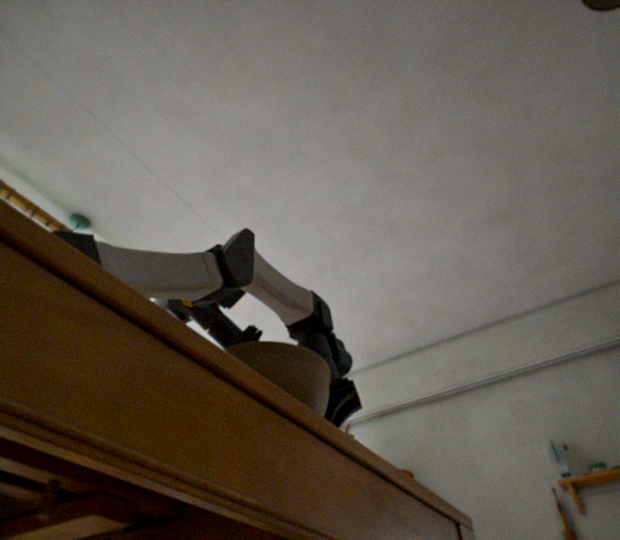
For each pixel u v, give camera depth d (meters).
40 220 2.306
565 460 2.661
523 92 2.039
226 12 1.781
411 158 2.272
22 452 0.362
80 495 0.437
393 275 2.887
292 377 0.542
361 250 2.723
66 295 0.283
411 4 1.774
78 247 0.469
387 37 1.859
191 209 2.475
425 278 2.914
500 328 3.231
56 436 0.244
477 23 1.828
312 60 1.919
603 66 1.962
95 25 1.805
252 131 2.149
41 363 0.253
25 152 2.205
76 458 0.256
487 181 2.382
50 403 0.249
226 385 0.376
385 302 3.079
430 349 3.446
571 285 2.993
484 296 3.055
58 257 0.281
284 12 1.785
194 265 0.637
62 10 1.764
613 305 2.898
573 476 2.596
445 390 3.198
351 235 2.635
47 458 0.376
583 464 2.602
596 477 2.441
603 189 2.435
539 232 2.648
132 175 2.311
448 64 1.943
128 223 2.537
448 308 3.140
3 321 0.245
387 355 3.546
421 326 3.283
